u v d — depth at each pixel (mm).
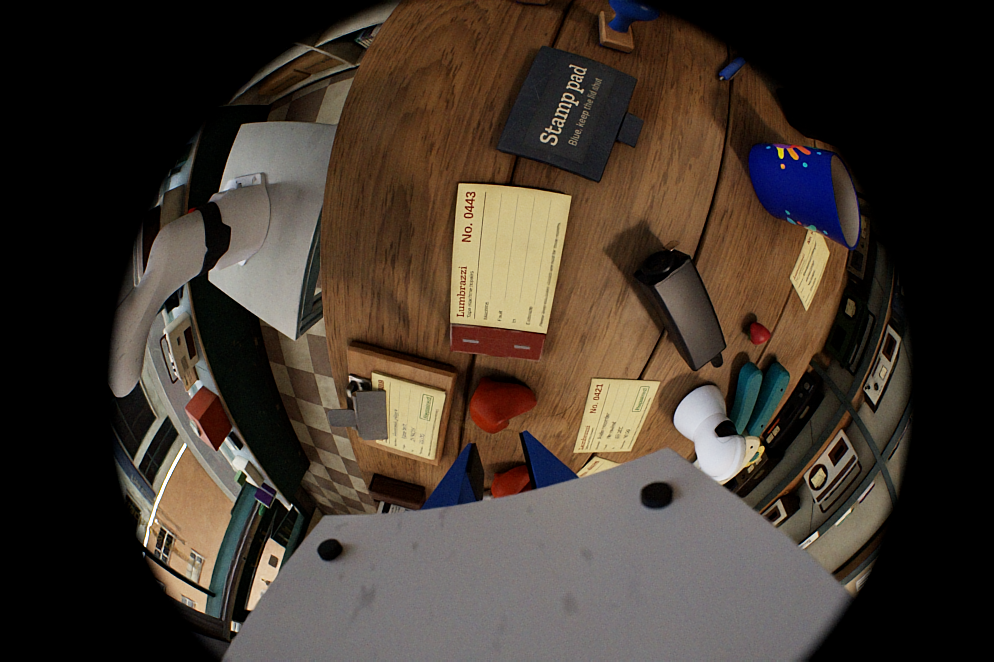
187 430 2679
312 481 2400
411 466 336
